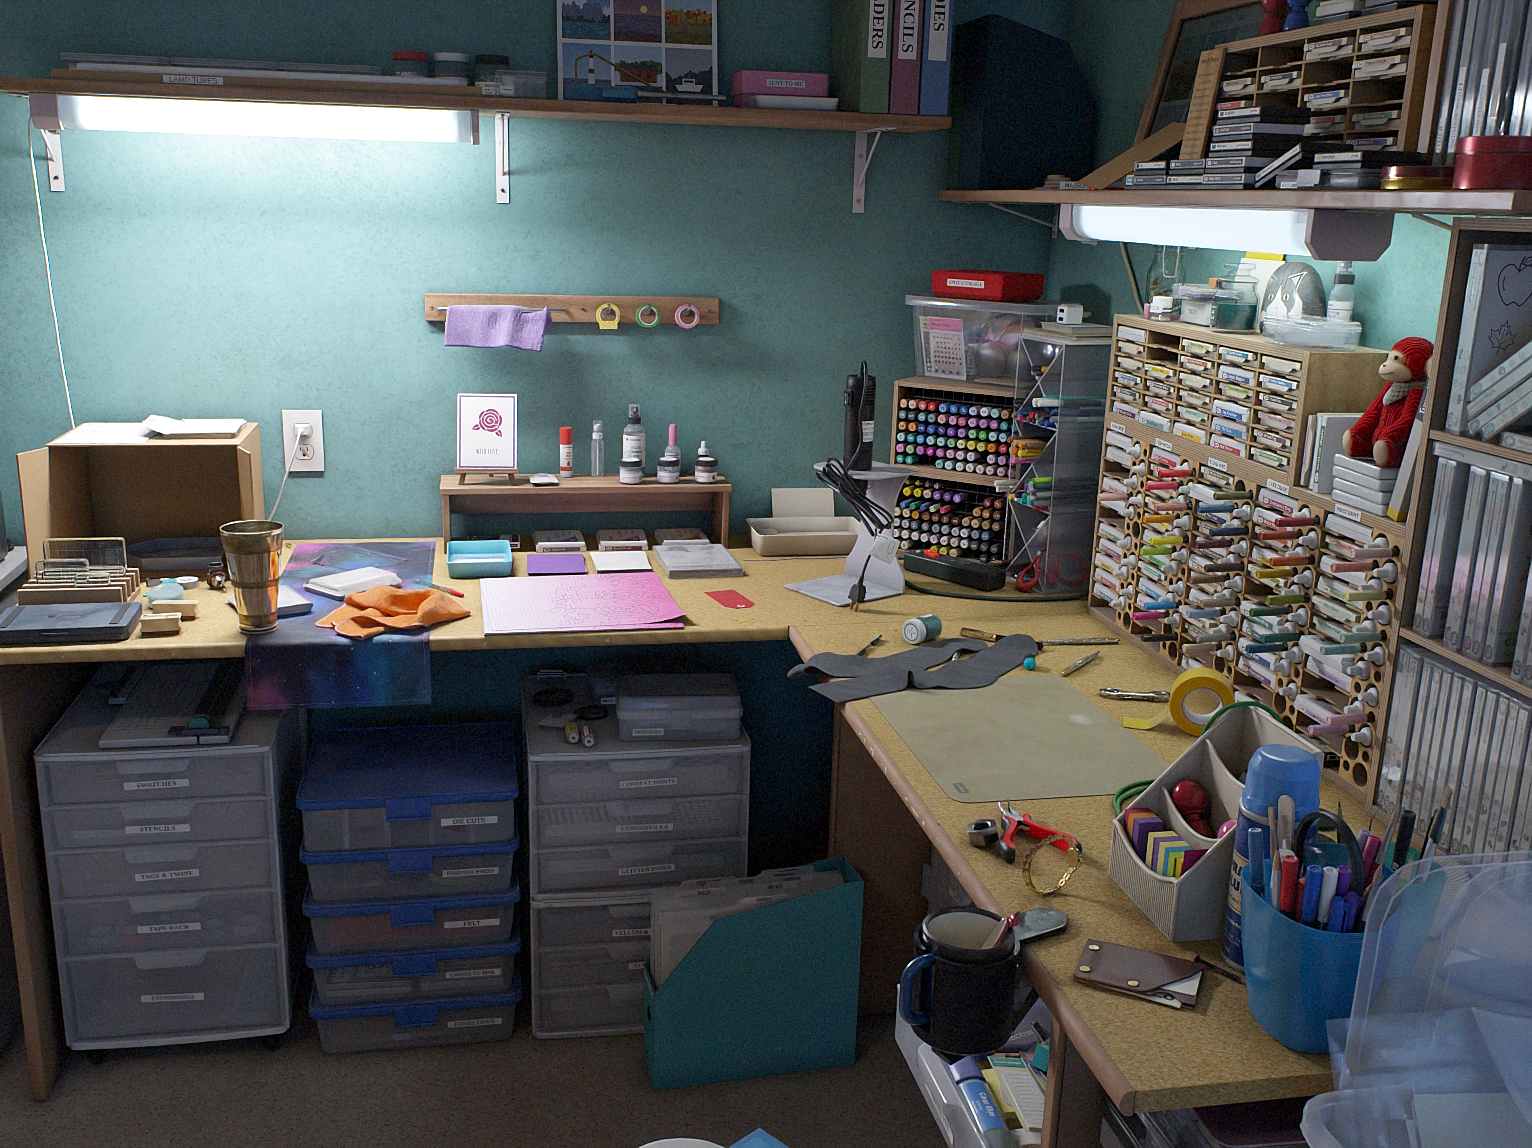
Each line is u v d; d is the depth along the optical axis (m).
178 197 2.493
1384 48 1.585
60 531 2.360
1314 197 1.496
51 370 2.527
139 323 2.534
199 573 2.417
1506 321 1.409
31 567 2.291
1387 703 1.554
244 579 2.076
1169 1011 1.186
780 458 2.823
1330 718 1.586
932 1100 1.563
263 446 2.630
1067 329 2.370
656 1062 2.289
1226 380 1.894
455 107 2.317
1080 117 2.564
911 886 2.473
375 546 2.646
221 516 2.606
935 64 2.442
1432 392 1.468
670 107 2.381
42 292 2.491
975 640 2.173
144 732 2.204
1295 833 1.168
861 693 1.923
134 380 2.557
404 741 2.491
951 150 2.703
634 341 2.709
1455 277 1.436
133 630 2.106
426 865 2.292
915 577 2.539
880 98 2.439
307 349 2.600
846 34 2.517
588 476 2.716
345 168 2.532
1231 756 1.413
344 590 2.303
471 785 2.315
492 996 2.382
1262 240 1.618
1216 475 1.925
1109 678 2.023
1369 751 1.603
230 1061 2.347
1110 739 1.787
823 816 3.048
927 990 1.264
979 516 2.642
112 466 2.548
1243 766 1.409
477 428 2.601
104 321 2.522
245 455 2.323
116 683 2.459
